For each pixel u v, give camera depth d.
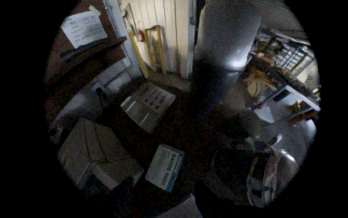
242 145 0.137
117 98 0.295
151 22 0.871
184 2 0.448
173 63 1.518
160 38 1.060
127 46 0.270
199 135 0.180
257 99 0.775
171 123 0.210
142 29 1.052
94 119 0.214
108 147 0.088
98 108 0.235
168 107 0.244
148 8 0.643
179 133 0.188
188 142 0.169
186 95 0.286
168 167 0.102
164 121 0.215
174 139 0.177
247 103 0.751
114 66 0.265
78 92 0.126
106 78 0.245
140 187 0.078
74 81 0.095
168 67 1.697
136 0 0.511
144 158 0.136
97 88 0.178
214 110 0.232
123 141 0.161
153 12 0.699
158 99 0.242
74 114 0.111
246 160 0.050
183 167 0.124
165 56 1.455
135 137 0.176
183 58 1.203
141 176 0.100
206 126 0.197
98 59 0.163
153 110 0.215
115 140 0.131
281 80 0.234
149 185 0.086
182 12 0.568
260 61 0.509
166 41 1.132
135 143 0.163
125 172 0.065
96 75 0.178
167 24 0.839
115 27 0.158
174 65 1.553
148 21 0.854
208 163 0.125
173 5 0.542
